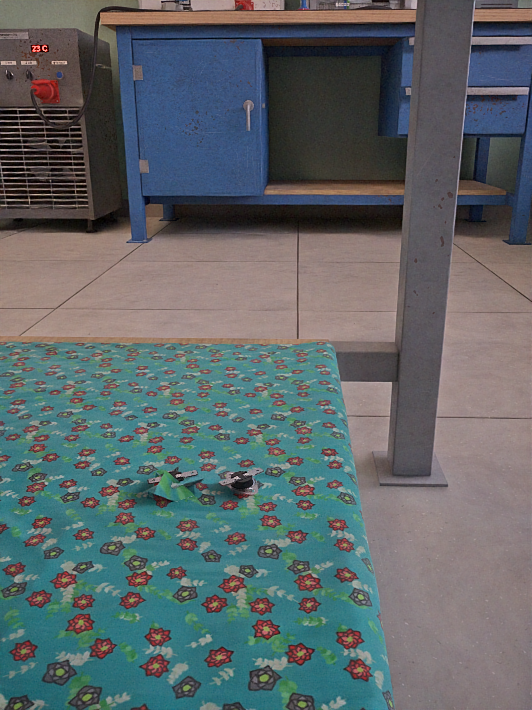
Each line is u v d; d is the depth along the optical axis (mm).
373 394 1068
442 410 1007
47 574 352
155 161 2392
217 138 2356
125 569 356
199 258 2182
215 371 645
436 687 509
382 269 2007
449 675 520
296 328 1419
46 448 491
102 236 2629
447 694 502
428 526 714
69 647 303
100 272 1972
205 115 2331
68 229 2812
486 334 1376
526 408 1013
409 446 793
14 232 2734
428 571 642
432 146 674
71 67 2466
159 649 301
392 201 2539
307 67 2928
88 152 2574
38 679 285
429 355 752
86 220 3083
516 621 576
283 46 2806
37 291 1744
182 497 416
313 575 350
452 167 680
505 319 1483
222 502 420
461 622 575
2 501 421
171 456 478
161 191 2426
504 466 840
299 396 583
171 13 2182
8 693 278
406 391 769
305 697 276
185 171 2400
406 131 2323
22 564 360
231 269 2011
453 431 937
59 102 2502
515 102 2276
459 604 597
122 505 416
